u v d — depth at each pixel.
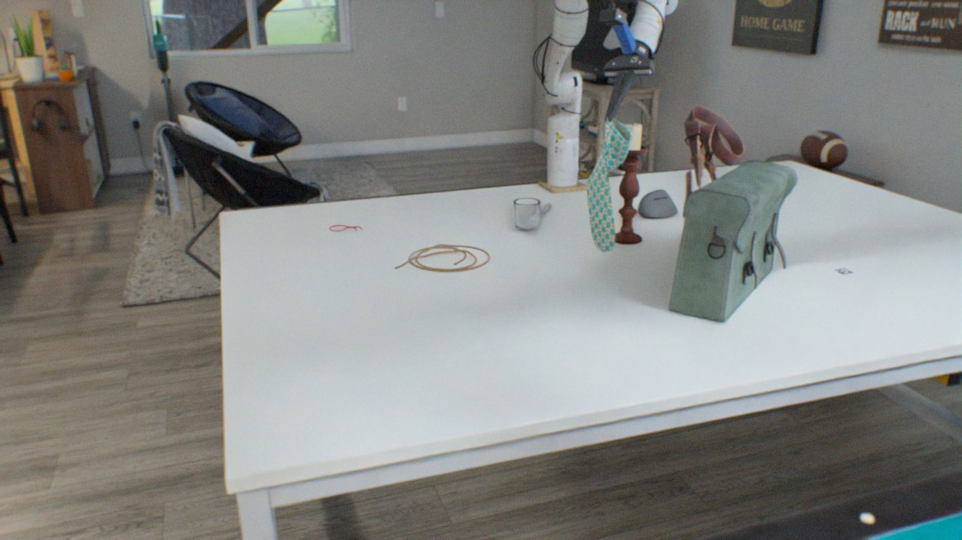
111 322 3.334
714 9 4.282
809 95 3.682
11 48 5.408
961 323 1.433
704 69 4.435
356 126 6.379
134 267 3.907
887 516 0.895
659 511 2.127
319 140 6.318
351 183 5.511
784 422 2.545
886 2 3.159
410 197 2.290
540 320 1.461
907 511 0.903
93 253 4.182
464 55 6.480
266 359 1.320
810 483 2.238
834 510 0.908
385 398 1.194
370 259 1.786
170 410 2.648
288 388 1.226
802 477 2.265
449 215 2.112
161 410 2.648
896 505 0.913
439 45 6.383
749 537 0.864
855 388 1.327
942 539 0.857
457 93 6.568
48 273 3.901
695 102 4.557
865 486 2.223
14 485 2.260
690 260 1.440
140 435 2.504
